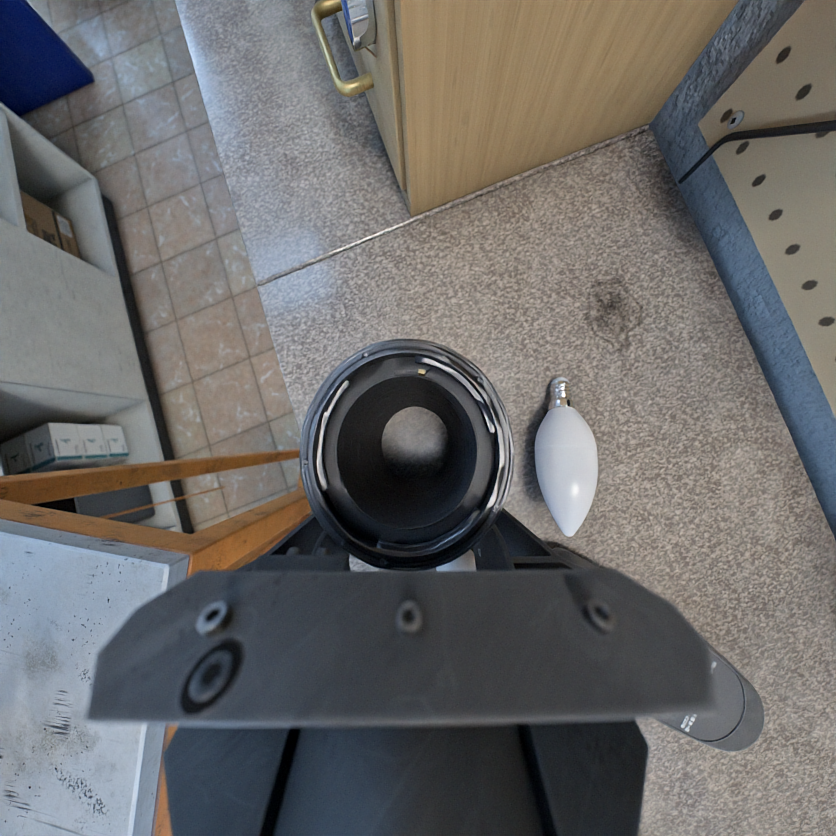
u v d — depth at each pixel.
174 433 1.114
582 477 0.131
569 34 0.119
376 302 0.183
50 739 0.144
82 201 1.102
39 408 0.817
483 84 0.126
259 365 1.121
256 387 1.115
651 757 0.156
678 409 0.170
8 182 0.823
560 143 0.174
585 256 0.180
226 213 1.178
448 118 0.135
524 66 0.125
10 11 1.012
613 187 0.183
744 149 0.148
